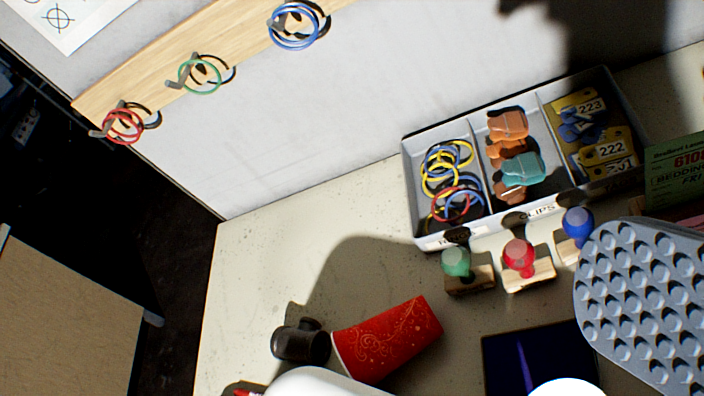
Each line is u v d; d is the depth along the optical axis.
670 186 0.383
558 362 0.426
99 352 1.787
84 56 0.545
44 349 1.571
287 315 0.645
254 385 0.607
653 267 0.065
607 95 0.555
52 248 3.337
